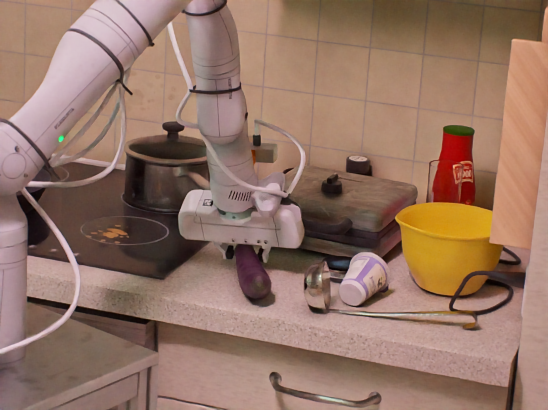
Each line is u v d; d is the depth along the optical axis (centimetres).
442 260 232.5
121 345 208.8
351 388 228.0
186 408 238.5
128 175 270.4
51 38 293.1
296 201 250.1
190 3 210.5
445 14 266.2
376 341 220.1
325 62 276.0
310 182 259.3
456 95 269.5
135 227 259.2
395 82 272.6
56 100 191.4
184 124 223.0
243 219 234.9
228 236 239.5
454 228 247.1
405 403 225.7
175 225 261.5
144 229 258.4
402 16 268.9
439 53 268.5
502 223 216.0
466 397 222.2
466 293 237.2
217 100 218.2
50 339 209.4
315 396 225.3
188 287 234.9
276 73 279.7
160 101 289.0
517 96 210.3
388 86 273.2
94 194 275.7
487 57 265.8
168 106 288.8
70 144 196.2
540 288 213.9
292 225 234.5
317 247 250.1
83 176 286.0
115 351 206.7
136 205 269.9
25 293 199.5
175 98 287.8
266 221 235.3
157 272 238.7
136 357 205.2
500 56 265.0
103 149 295.9
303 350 228.9
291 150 282.8
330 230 243.3
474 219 245.7
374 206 248.4
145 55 287.5
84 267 240.6
